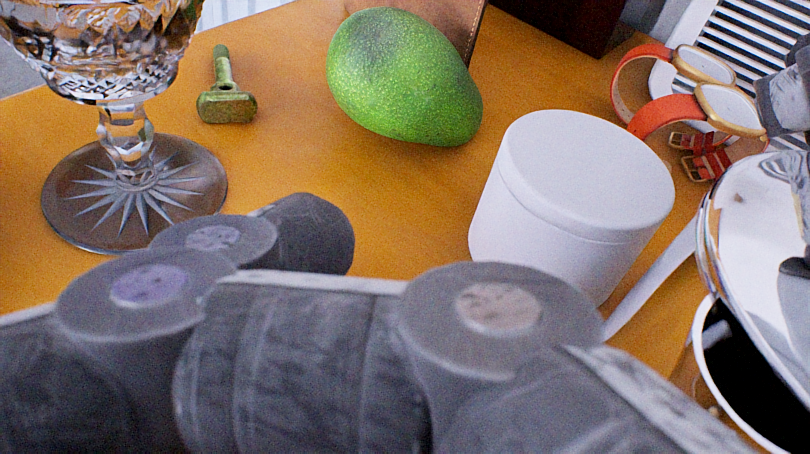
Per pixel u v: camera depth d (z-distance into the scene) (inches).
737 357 8.59
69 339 2.39
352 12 16.66
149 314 2.49
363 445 2.33
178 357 2.43
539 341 2.29
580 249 9.04
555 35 17.96
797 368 3.93
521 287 2.66
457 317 2.44
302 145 12.39
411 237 11.08
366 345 2.39
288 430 2.35
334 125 13.07
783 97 8.12
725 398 9.07
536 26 18.23
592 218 8.66
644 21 20.84
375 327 2.42
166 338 2.39
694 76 13.27
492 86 15.42
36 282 9.00
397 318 2.44
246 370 2.36
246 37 15.00
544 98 15.46
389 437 2.30
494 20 18.20
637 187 9.40
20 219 9.78
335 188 11.65
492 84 15.49
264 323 2.45
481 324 2.36
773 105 8.49
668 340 5.07
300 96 13.61
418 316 2.44
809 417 3.76
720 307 4.62
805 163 5.82
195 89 13.10
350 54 10.87
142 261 2.91
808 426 3.93
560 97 15.64
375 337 2.38
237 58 14.25
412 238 11.07
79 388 2.33
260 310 2.50
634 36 19.25
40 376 2.28
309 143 12.48
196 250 3.02
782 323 4.19
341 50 10.99
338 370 2.33
